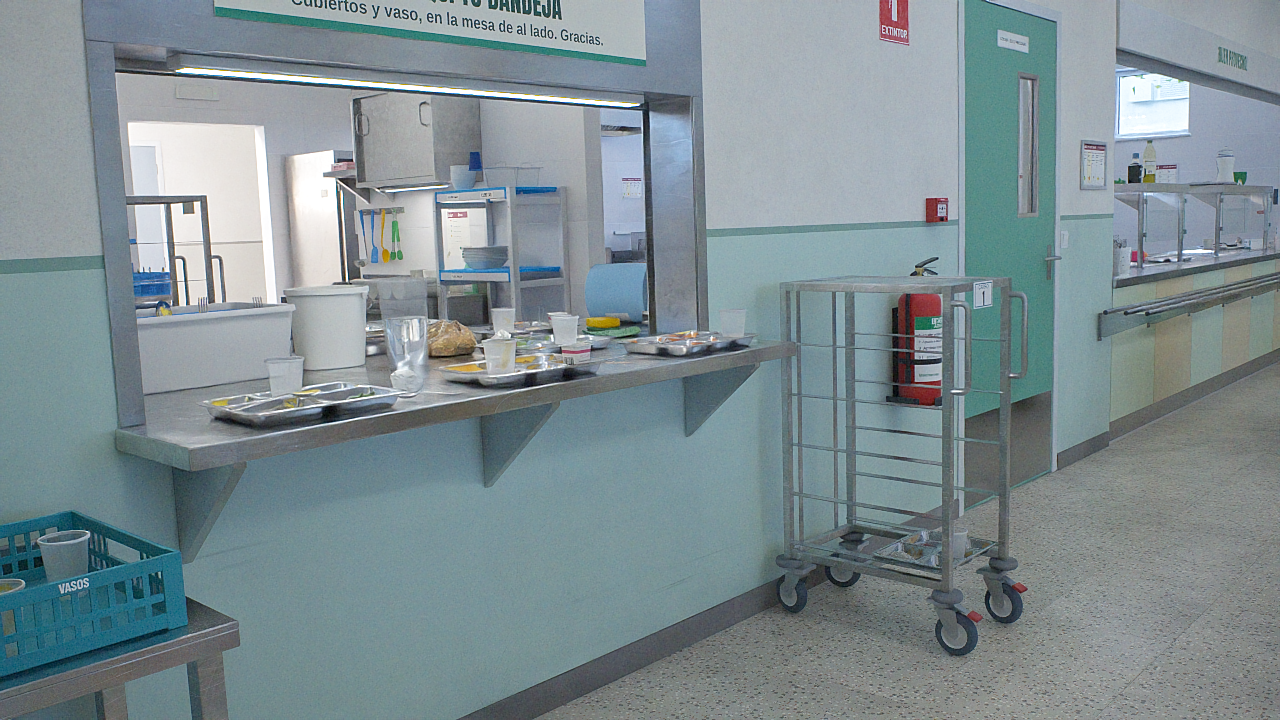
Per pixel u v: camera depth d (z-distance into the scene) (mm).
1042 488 4837
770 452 3437
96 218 1898
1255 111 9760
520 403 2249
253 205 10305
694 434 3154
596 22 2747
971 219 4361
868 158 3760
